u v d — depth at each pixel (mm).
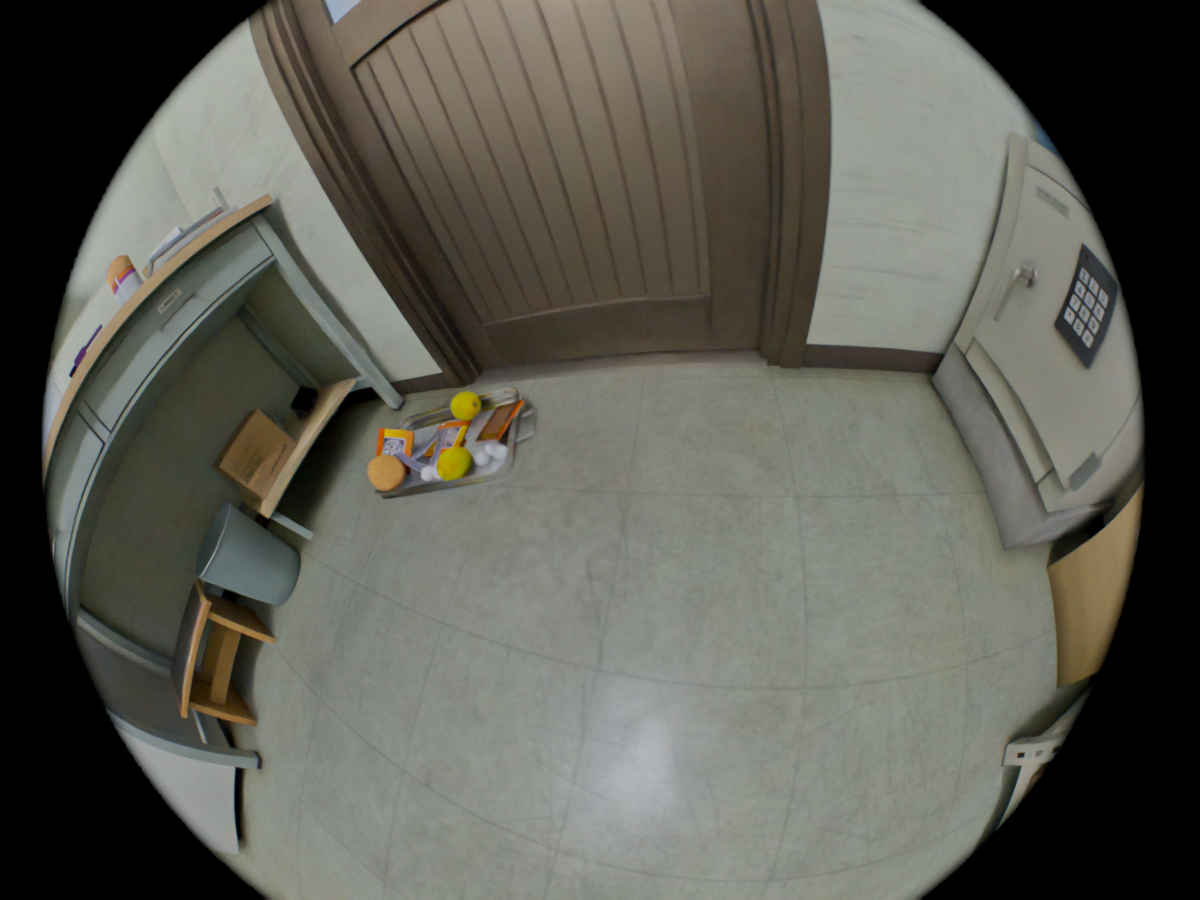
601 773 301
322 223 495
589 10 202
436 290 716
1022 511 226
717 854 188
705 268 577
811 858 137
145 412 313
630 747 318
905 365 524
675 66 272
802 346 581
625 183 464
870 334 511
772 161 341
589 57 276
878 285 424
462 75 301
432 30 211
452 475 637
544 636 445
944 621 264
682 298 635
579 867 207
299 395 828
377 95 306
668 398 677
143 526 349
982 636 214
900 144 212
